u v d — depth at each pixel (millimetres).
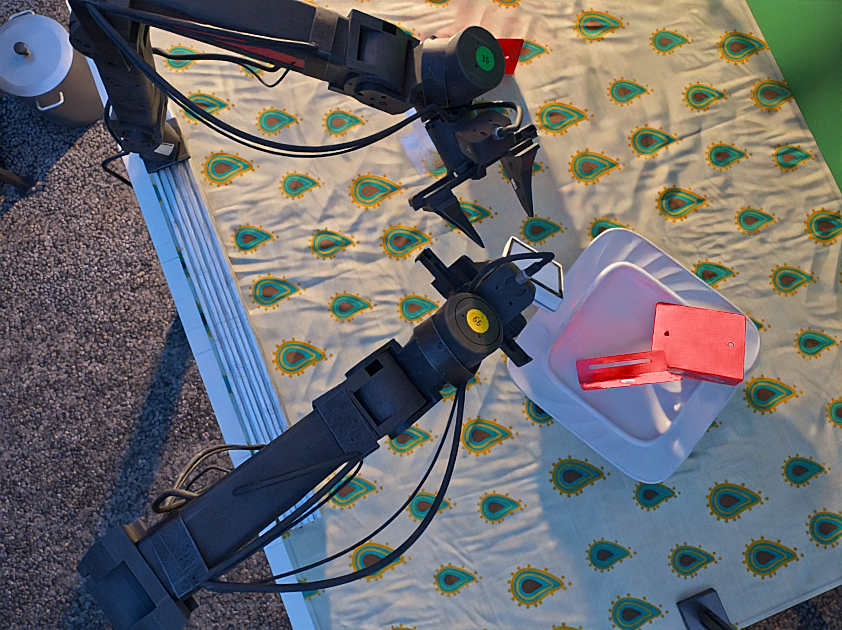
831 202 908
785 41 900
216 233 879
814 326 887
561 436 867
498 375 877
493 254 897
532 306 889
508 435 867
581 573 846
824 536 853
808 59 872
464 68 546
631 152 916
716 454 865
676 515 855
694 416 850
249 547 422
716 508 857
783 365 880
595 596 843
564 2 943
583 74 930
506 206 906
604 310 878
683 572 847
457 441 509
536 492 858
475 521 853
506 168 691
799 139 919
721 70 931
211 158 912
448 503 856
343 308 887
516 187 686
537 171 912
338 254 896
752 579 846
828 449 867
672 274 870
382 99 586
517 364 647
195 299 888
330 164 912
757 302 891
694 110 924
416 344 521
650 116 923
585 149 916
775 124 922
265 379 856
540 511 855
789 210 907
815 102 890
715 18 941
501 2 943
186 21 474
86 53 539
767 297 892
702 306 867
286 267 894
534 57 933
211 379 877
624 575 846
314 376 876
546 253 516
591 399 857
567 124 921
